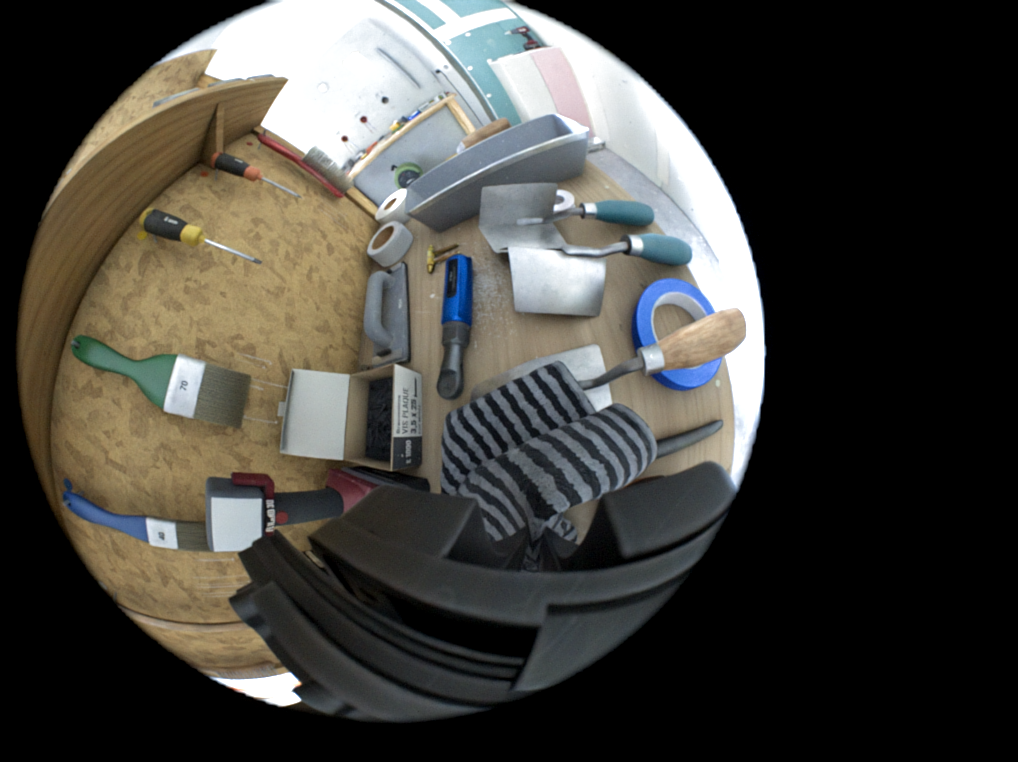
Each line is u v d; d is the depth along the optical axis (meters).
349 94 0.810
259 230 0.297
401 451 0.226
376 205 1.937
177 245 0.184
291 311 0.331
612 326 0.139
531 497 0.077
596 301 0.147
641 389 0.104
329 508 0.182
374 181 1.654
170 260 0.177
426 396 0.282
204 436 0.190
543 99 0.491
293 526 0.238
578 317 0.169
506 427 0.178
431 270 0.344
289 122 0.976
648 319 0.098
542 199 0.185
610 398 0.126
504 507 0.106
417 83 0.715
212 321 0.227
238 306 0.260
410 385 0.272
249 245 0.281
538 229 0.214
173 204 0.168
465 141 0.290
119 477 0.080
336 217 0.457
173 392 0.142
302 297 0.353
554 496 0.066
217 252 0.236
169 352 0.174
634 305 0.121
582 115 0.447
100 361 0.079
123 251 0.114
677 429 0.063
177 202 0.173
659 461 0.069
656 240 0.075
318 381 0.300
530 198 0.190
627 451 0.068
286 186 0.348
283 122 0.963
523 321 0.216
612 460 0.068
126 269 0.122
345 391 0.304
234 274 0.258
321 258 0.401
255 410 0.255
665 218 0.327
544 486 0.076
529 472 0.093
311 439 0.265
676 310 0.081
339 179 0.398
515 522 0.088
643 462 0.059
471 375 0.245
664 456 0.066
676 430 0.064
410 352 0.327
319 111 0.929
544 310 0.169
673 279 0.075
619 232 0.135
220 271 0.240
